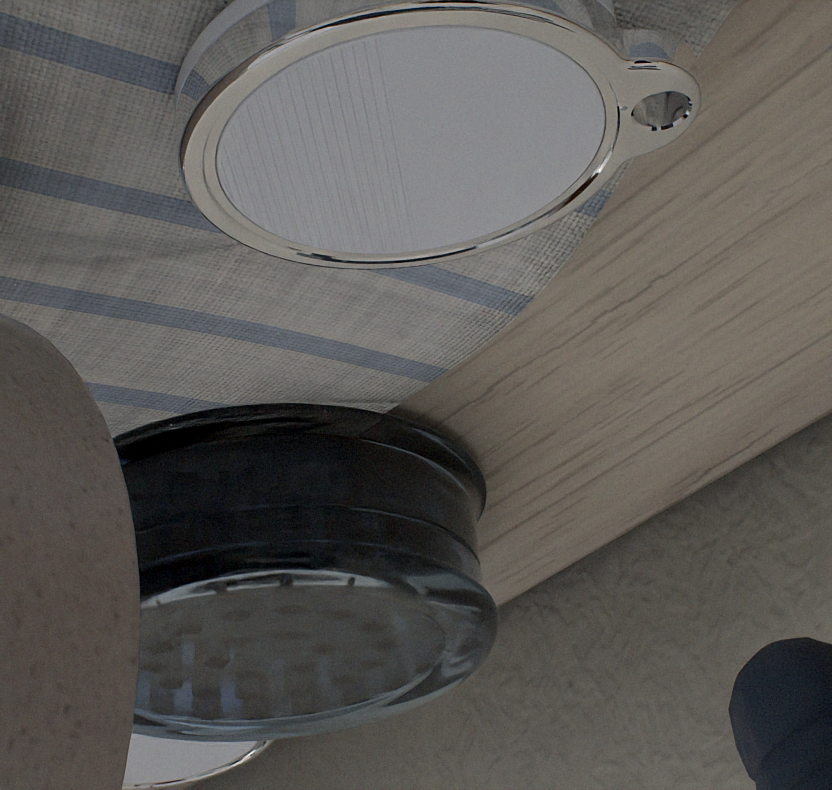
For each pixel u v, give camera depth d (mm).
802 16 174
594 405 234
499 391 228
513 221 179
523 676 287
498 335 217
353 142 166
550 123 166
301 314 204
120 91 170
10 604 148
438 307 204
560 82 162
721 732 254
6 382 161
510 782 284
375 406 223
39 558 152
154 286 197
